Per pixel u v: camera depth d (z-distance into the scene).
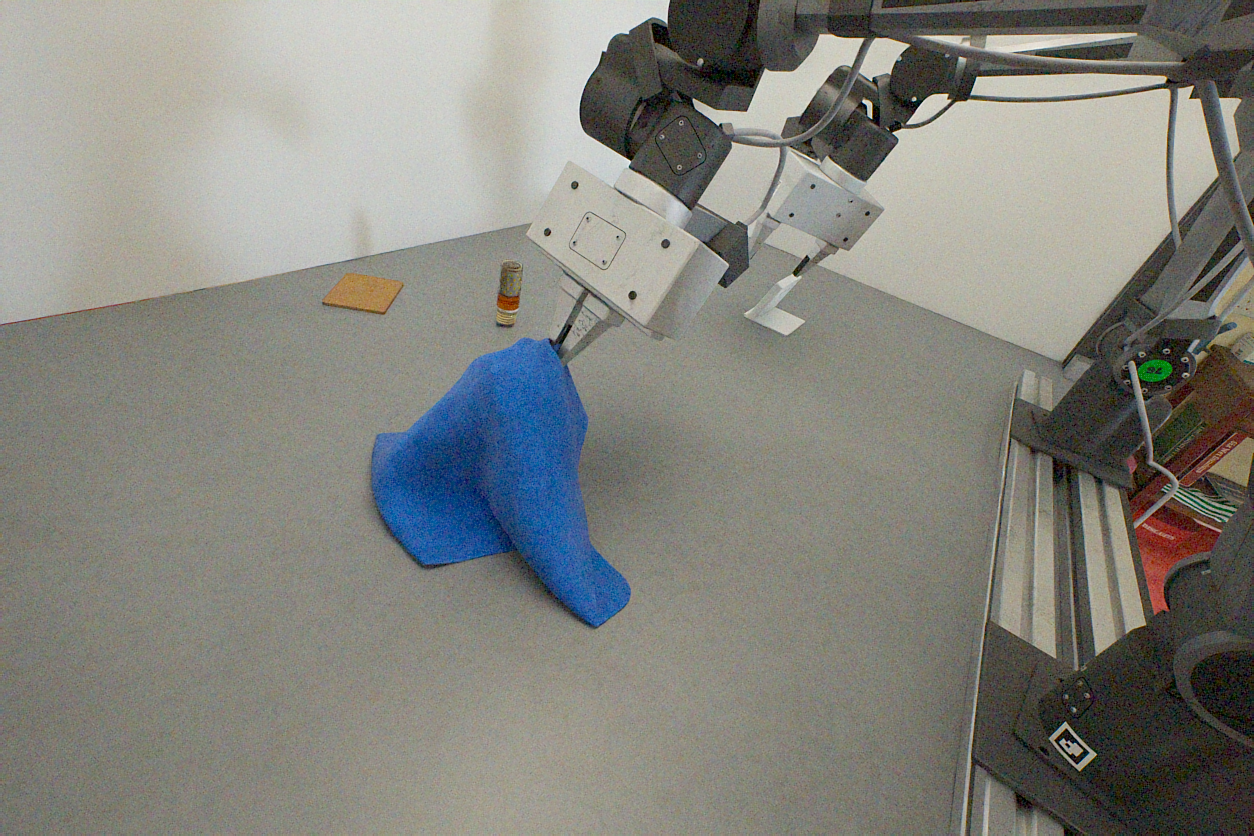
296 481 0.465
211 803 0.291
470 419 0.421
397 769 0.317
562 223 0.419
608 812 0.321
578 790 0.327
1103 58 0.543
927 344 1.008
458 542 0.448
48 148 0.516
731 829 0.327
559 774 0.331
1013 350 1.074
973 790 0.360
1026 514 0.577
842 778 0.364
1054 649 0.437
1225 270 0.573
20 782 0.285
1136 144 0.914
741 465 0.609
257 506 0.438
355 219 0.784
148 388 0.517
